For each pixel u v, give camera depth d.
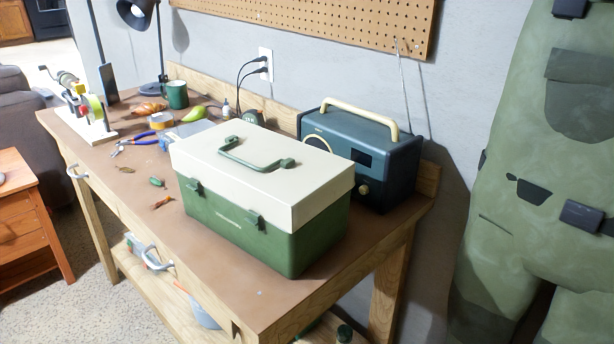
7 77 1.997
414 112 1.002
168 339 1.660
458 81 0.888
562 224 0.685
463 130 0.923
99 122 1.369
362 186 0.946
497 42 0.798
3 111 1.925
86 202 1.657
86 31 2.577
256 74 1.417
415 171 0.976
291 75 1.285
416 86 0.971
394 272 1.188
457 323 0.980
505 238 0.793
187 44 1.690
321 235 0.787
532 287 0.805
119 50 2.274
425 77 0.944
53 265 1.866
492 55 0.814
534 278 0.792
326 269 0.793
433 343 1.262
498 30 0.788
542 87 0.656
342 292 0.928
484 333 0.931
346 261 0.813
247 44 1.391
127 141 1.257
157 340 1.655
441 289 1.154
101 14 2.279
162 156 1.196
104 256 1.814
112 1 2.099
